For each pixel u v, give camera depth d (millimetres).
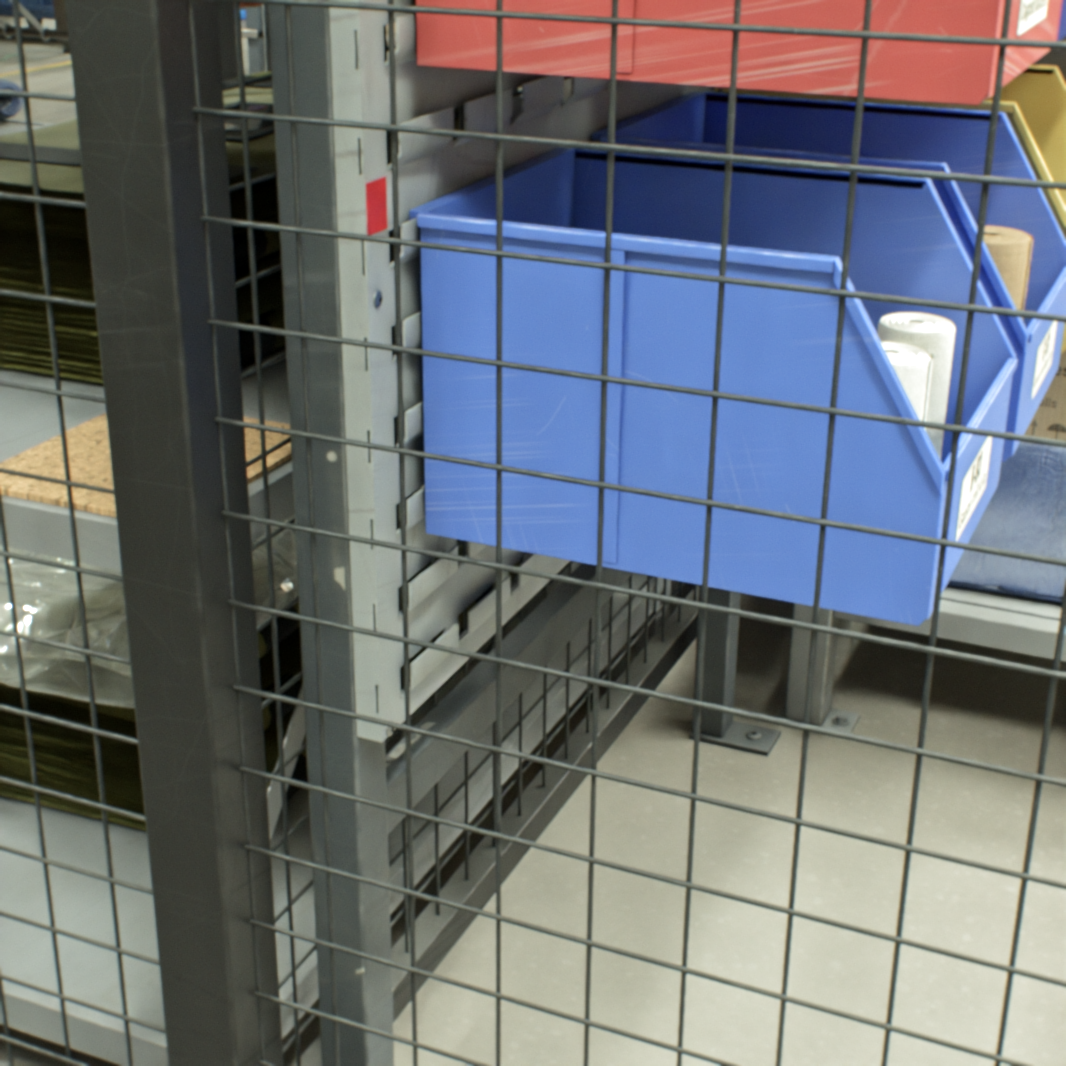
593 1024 869
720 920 1448
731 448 825
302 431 811
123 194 774
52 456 1058
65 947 1216
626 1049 1296
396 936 1423
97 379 1202
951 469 684
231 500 855
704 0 751
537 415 863
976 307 654
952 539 847
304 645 936
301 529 831
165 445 818
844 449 801
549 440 866
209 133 784
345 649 925
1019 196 1161
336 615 919
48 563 911
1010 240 1114
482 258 844
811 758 1698
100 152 771
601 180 1015
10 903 1264
